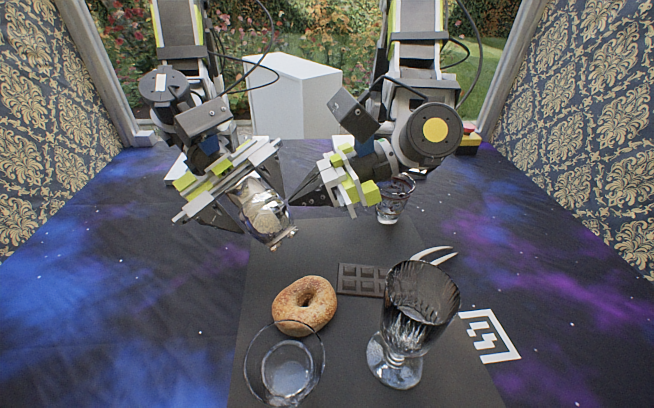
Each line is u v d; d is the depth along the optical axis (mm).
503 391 348
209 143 404
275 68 1876
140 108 3085
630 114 507
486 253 527
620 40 519
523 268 501
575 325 418
